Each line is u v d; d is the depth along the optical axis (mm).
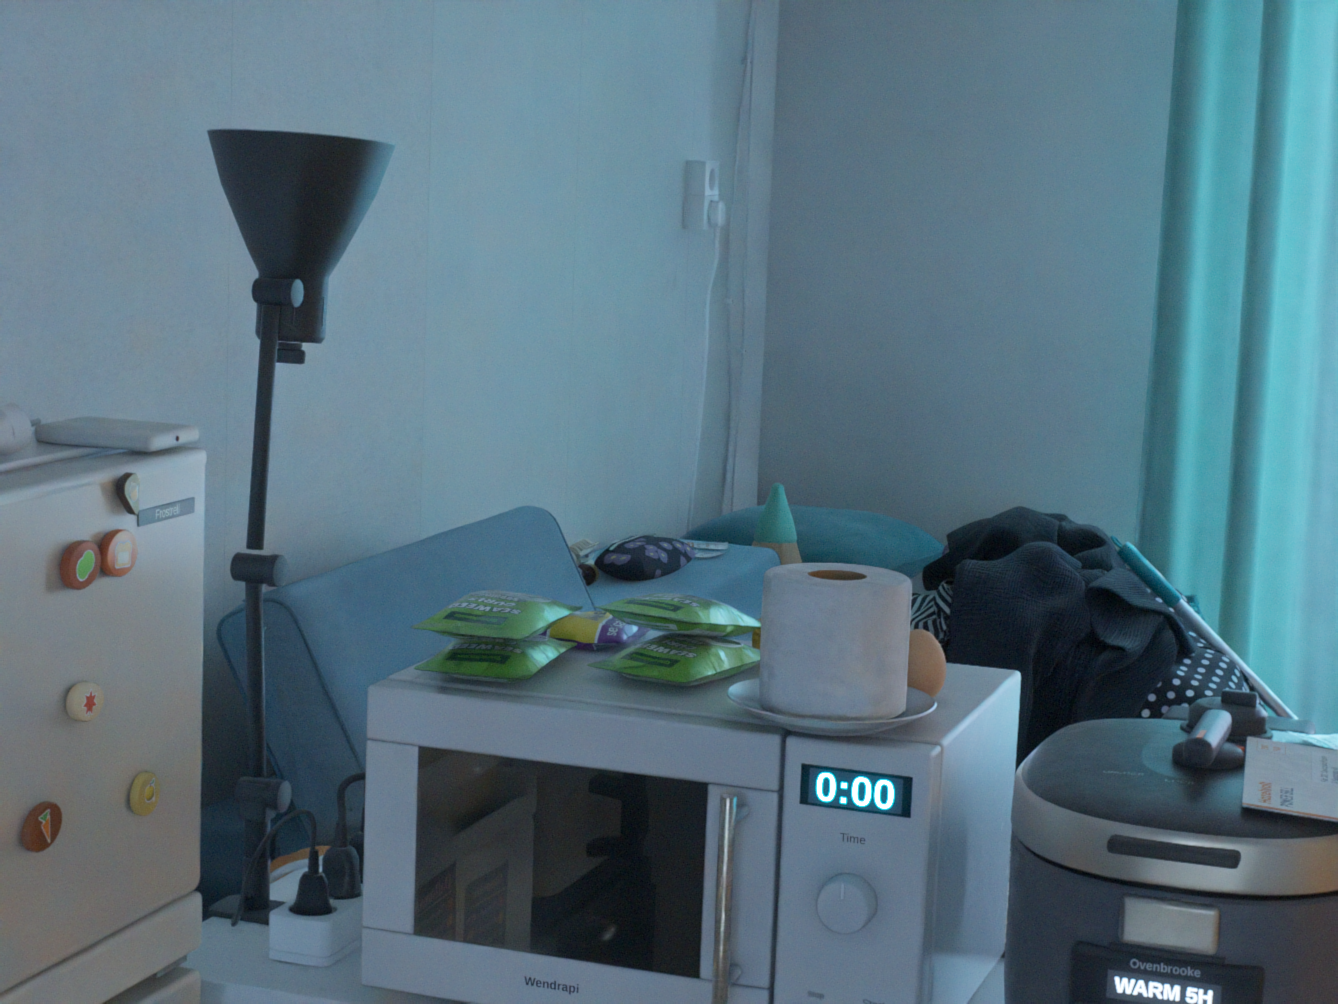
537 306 3927
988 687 2066
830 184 4972
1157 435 4668
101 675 1809
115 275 2779
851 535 4504
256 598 2186
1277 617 4739
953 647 4084
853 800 1872
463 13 3578
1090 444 4866
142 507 1842
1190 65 4556
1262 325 4564
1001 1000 2097
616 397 4291
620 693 1993
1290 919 1768
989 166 4864
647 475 4472
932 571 4426
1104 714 4030
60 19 2638
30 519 1708
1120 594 4103
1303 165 4626
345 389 3330
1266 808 1776
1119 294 4813
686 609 2040
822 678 1866
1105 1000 1794
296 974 2092
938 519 4983
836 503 5048
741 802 1902
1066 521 4444
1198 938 1764
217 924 2211
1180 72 4563
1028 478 4914
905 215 4930
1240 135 4653
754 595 4081
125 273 2798
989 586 4098
